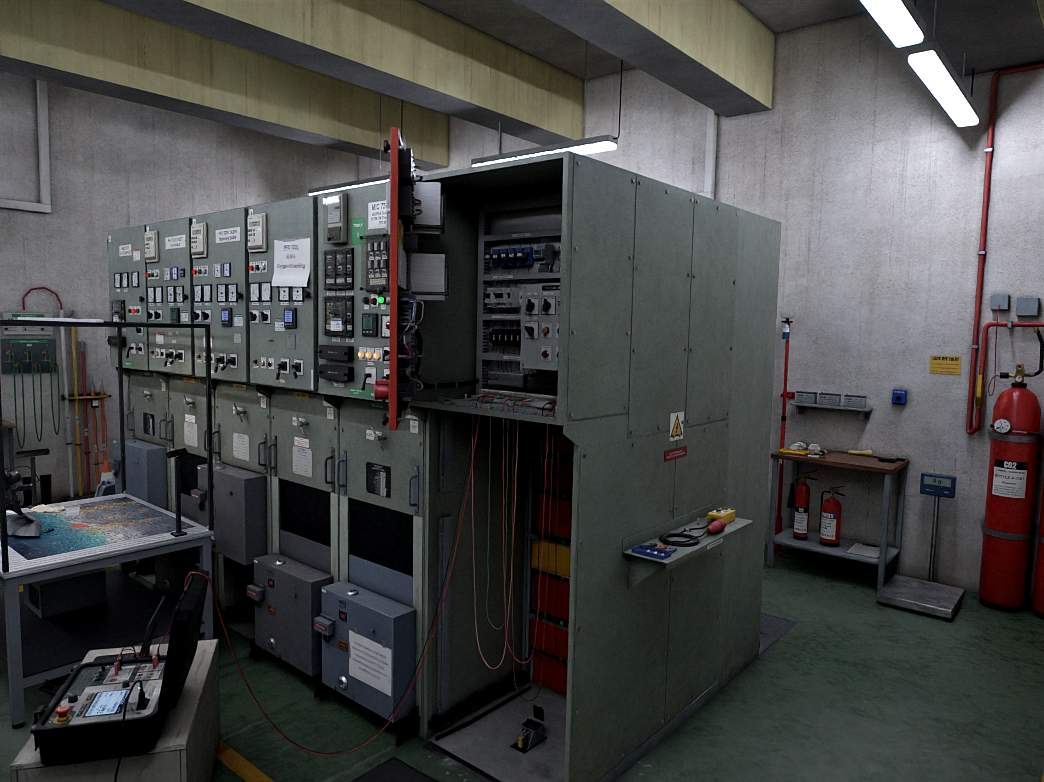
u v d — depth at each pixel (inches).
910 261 208.04
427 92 221.76
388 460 126.72
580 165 95.52
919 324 207.44
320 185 352.89
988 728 131.72
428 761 118.65
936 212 203.08
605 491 106.10
